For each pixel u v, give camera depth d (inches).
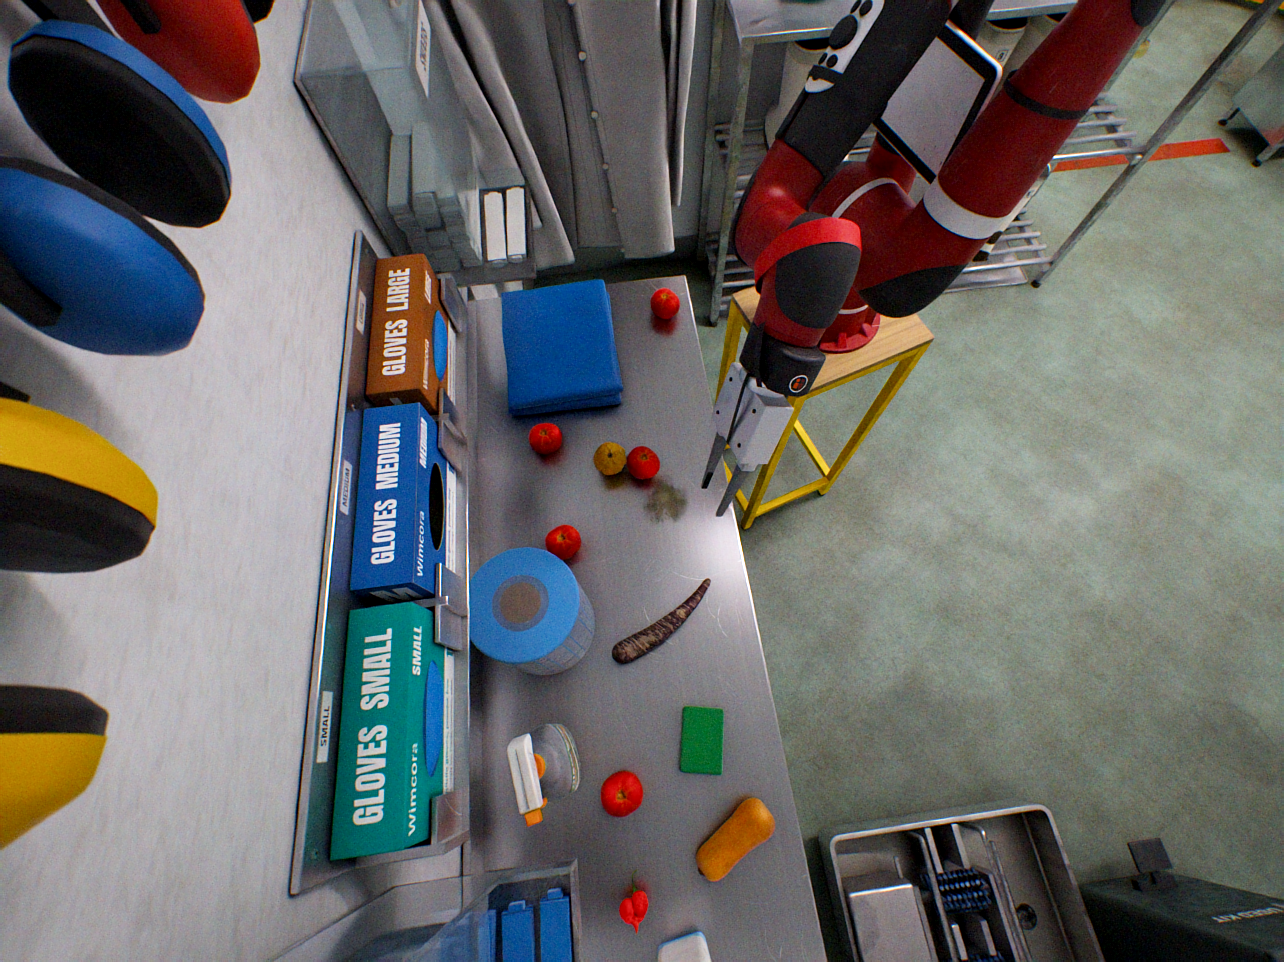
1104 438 80.54
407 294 27.87
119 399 13.62
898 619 71.08
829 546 75.02
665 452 42.99
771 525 76.34
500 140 45.69
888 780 64.02
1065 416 82.07
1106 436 80.66
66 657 11.60
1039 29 57.70
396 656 21.00
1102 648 69.22
